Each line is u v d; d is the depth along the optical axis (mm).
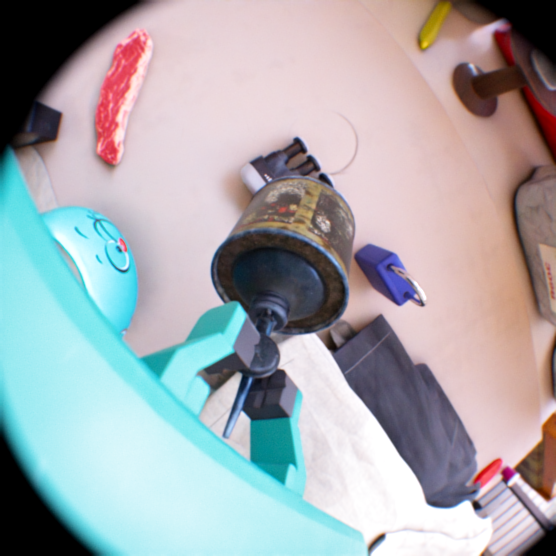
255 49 200
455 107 277
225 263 142
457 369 348
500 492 1830
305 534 70
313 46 208
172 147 216
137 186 219
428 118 248
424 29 231
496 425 419
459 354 341
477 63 261
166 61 187
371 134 245
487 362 359
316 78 220
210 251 250
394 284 230
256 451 103
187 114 209
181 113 208
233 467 57
